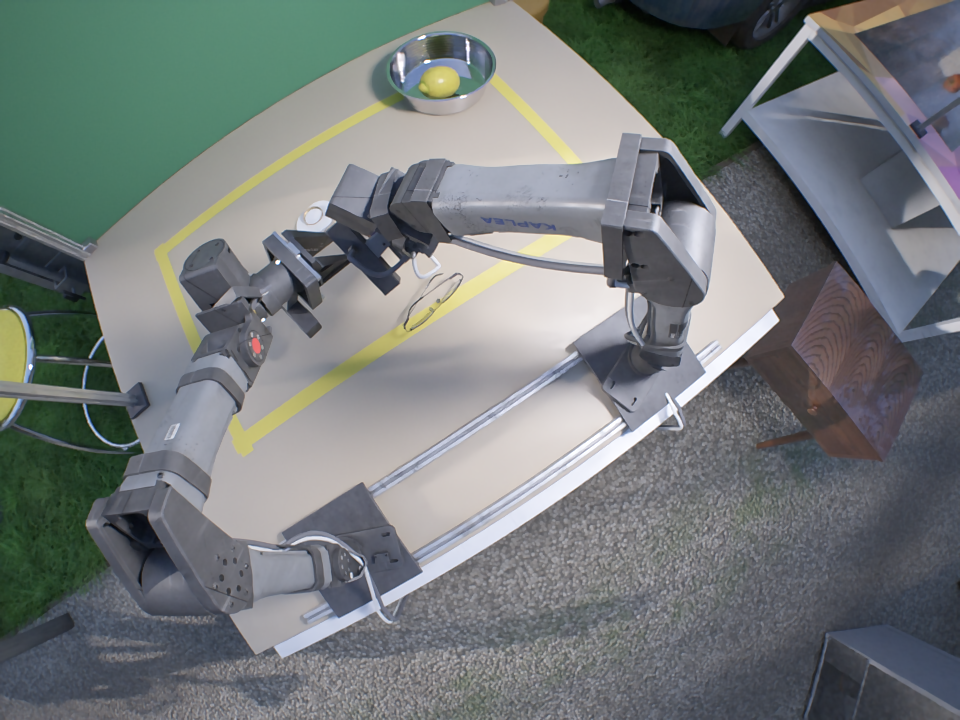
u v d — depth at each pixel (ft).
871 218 4.075
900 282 3.937
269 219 2.371
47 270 2.828
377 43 2.549
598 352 2.137
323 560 1.486
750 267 2.297
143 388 2.209
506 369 2.216
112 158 1.984
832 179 4.155
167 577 0.759
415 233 1.352
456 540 2.023
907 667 2.839
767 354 3.018
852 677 3.291
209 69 1.949
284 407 2.196
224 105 2.259
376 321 2.262
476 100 2.423
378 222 1.288
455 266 2.303
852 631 3.866
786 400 3.222
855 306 2.714
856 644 3.522
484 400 2.193
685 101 5.043
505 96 2.488
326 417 2.187
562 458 2.082
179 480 0.820
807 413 3.068
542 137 2.433
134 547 0.797
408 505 2.116
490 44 2.575
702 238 0.901
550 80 2.513
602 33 5.314
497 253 1.201
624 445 2.159
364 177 1.306
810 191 4.145
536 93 2.493
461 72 2.519
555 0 5.466
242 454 2.158
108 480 4.306
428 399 2.197
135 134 1.971
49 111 1.454
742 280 2.283
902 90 2.654
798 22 5.476
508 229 1.088
